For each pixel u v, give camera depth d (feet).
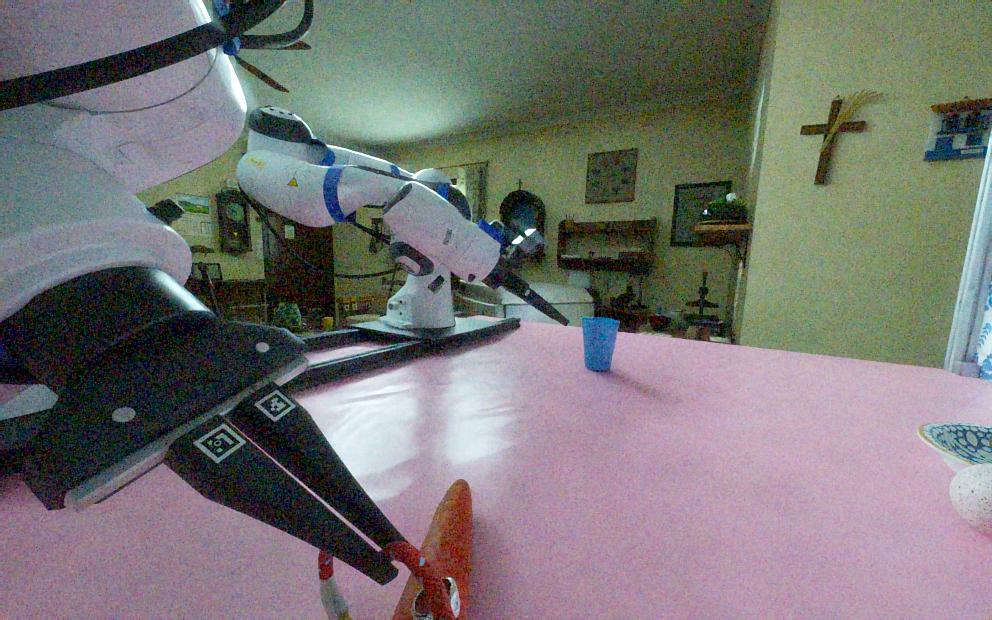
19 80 0.390
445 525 0.737
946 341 4.222
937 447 1.191
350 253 17.228
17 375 0.452
